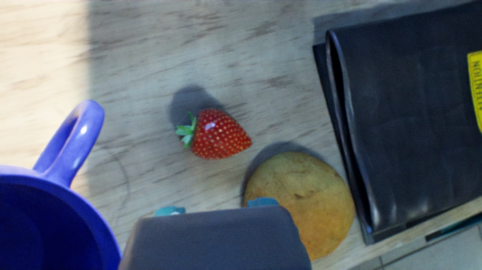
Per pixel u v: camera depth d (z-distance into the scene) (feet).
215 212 0.428
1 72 1.221
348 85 1.447
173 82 1.356
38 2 1.252
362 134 1.473
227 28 1.410
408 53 1.512
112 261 0.928
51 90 1.257
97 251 1.094
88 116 0.970
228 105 1.404
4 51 1.224
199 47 1.382
